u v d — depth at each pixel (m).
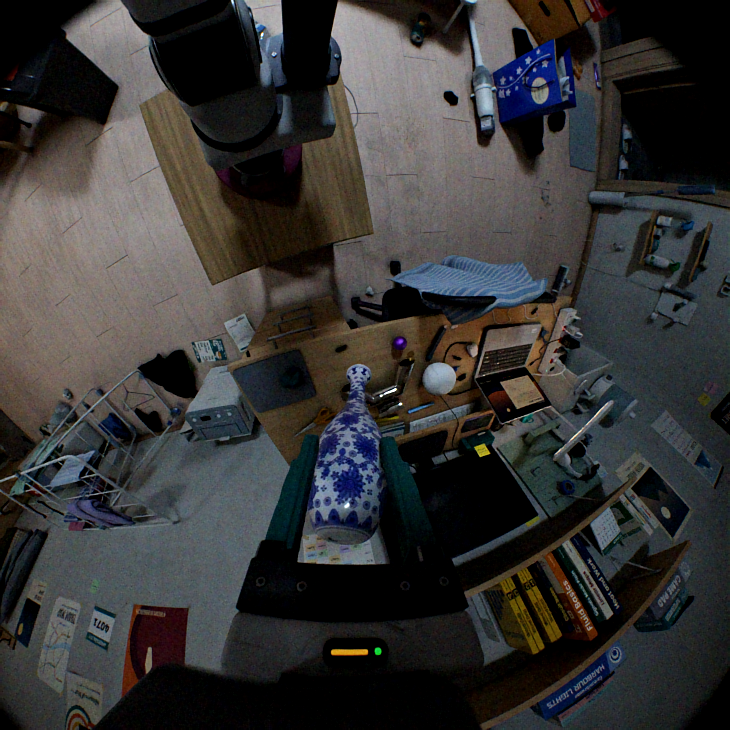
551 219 0.988
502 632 0.398
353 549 0.699
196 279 0.923
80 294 0.722
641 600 0.211
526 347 0.730
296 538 0.089
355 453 0.164
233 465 1.094
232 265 0.386
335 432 0.186
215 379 1.104
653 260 0.636
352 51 0.372
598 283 1.148
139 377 1.153
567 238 1.082
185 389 1.239
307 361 0.608
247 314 1.116
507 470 0.669
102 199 0.510
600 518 0.433
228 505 0.904
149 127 0.166
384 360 0.662
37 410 0.973
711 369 0.454
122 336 0.961
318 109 0.149
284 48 0.081
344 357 0.626
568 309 0.641
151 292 0.882
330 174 0.314
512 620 0.353
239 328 1.143
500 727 0.196
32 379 0.830
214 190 0.285
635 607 0.208
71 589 0.497
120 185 0.512
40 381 0.870
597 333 1.299
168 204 0.658
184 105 0.088
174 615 0.518
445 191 0.871
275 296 1.092
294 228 0.370
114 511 0.635
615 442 0.726
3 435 0.921
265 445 1.176
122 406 1.239
